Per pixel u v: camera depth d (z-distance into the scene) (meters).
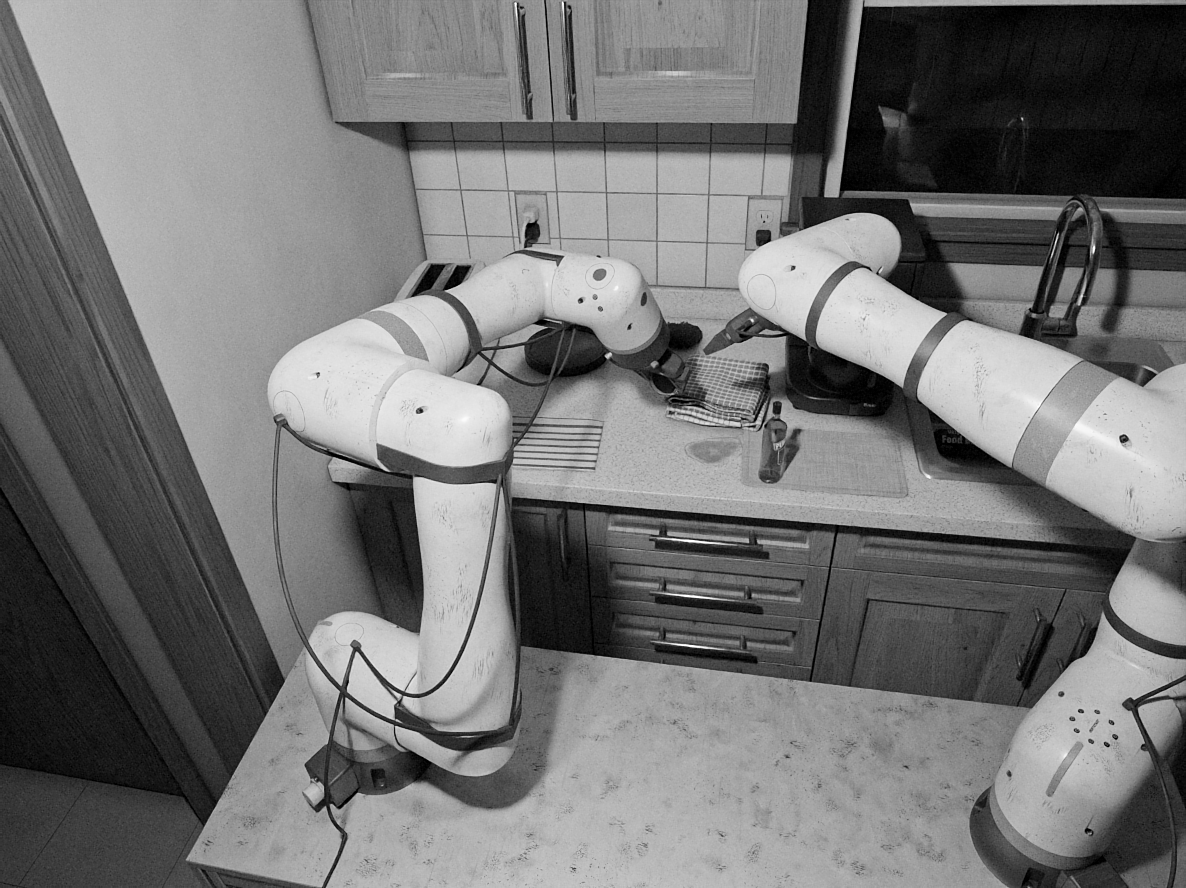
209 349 1.188
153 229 1.058
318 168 1.455
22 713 1.909
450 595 0.910
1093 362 1.698
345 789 1.153
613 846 1.107
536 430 1.606
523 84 1.341
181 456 1.119
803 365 1.667
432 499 0.856
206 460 1.198
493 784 1.187
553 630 1.796
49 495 1.316
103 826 1.961
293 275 1.398
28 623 1.673
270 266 1.328
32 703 1.871
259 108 1.267
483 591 0.914
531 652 1.370
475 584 0.905
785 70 1.298
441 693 0.962
